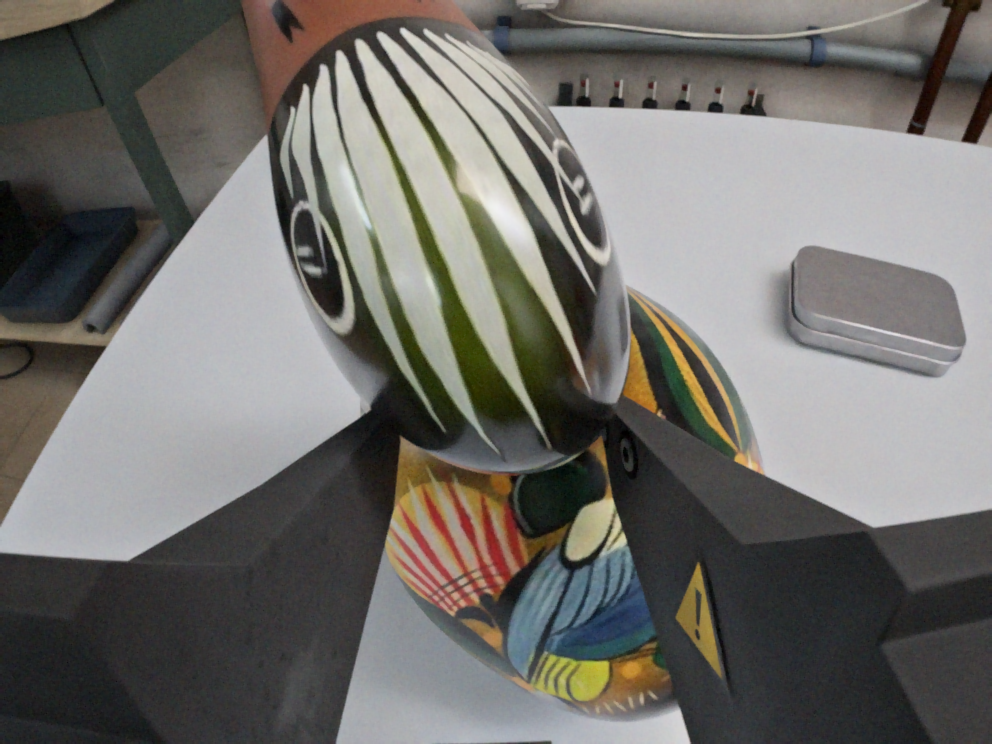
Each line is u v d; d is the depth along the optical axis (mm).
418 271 67
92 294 1152
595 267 75
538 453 77
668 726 176
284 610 67
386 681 193
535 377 71
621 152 406
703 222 347
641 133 423
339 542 83
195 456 261
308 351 300
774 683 52
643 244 336
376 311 70
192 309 330
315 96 76
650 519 86
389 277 68
